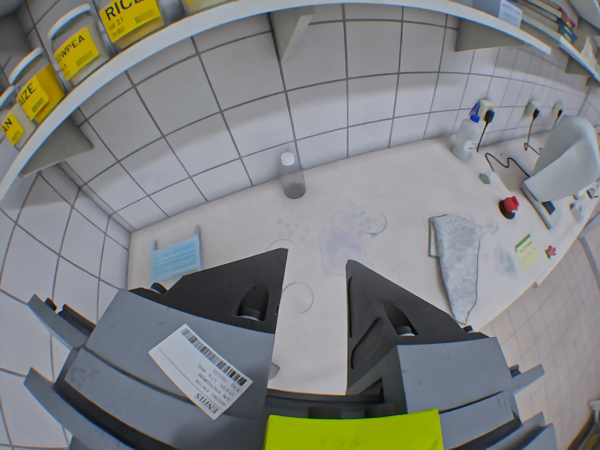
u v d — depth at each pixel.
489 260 0.456
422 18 0.334
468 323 0.394
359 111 0.555
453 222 0.516
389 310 0.070
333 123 0.571
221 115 0.464
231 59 0.362
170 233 0.633
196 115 0.440
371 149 0.688
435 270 0.475
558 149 0.411
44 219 0.288
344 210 0.593
